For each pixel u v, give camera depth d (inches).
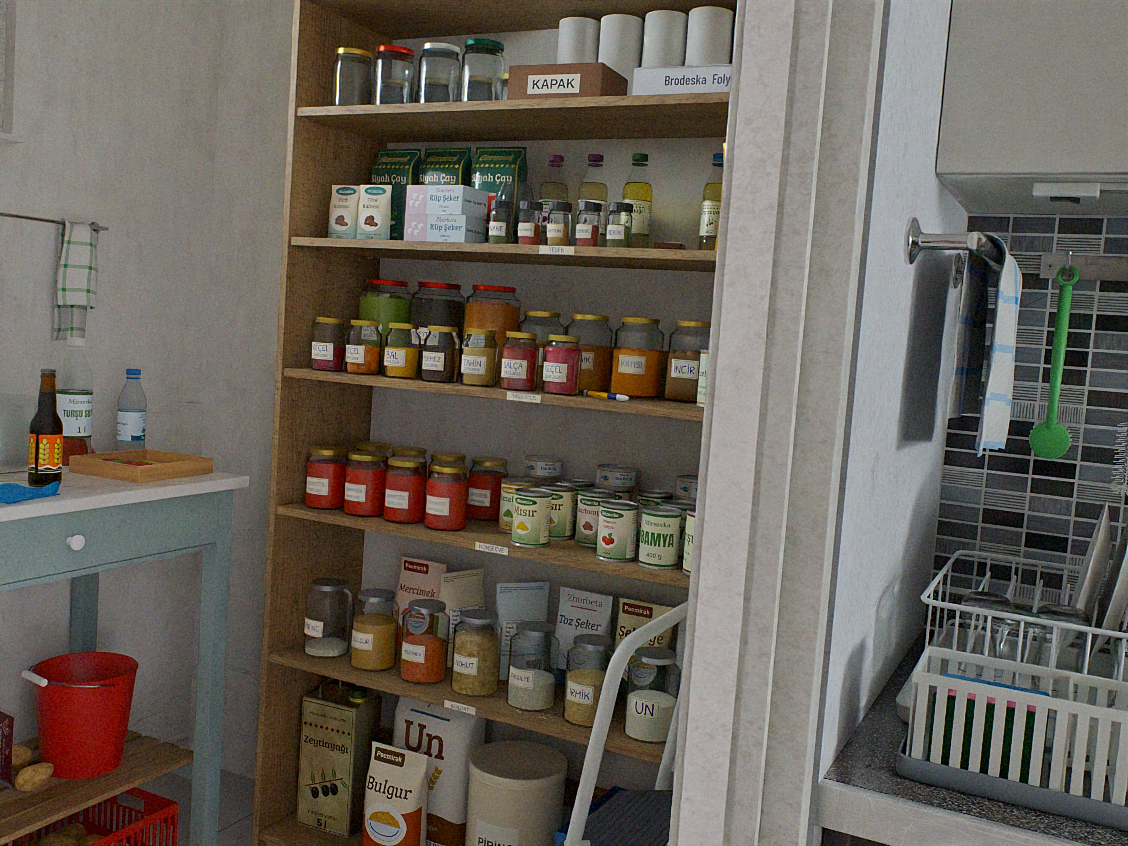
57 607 101.33
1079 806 35.21
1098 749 35.15
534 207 83.77
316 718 96.92
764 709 34.80
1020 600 57.31
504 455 98.79
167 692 114.83
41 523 77.23
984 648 42.15
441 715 95.98
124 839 90.08
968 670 40.36
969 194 51.29
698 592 36.18
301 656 95.13
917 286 45.36
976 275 45.52
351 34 97.00
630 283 92.46
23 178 93.80
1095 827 34.95
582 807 58.80
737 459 35.38
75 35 97.00
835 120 33.52
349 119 91.52
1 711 87.27
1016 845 34.04
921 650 54.34
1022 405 57.02
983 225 57.55
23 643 98.42
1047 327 56.33
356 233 93.30
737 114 34.95
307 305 95.30
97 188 100.70
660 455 91.81
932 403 53.13
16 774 89.74
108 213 102.07
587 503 85.97
